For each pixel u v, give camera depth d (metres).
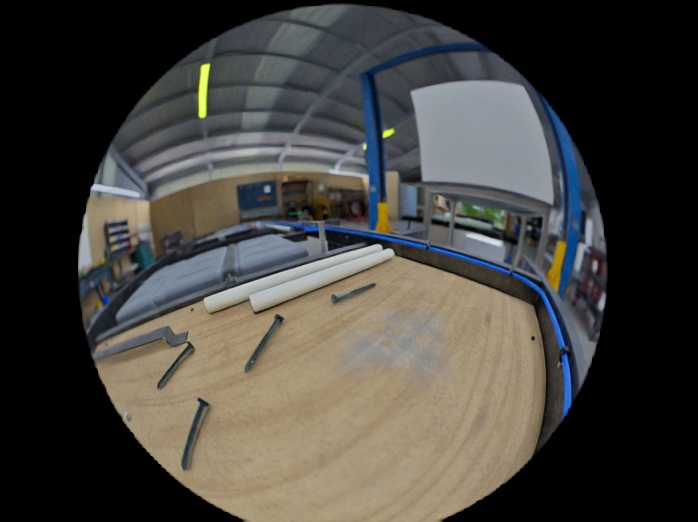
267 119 2.604
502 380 0.097
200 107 0.841
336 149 5.453
